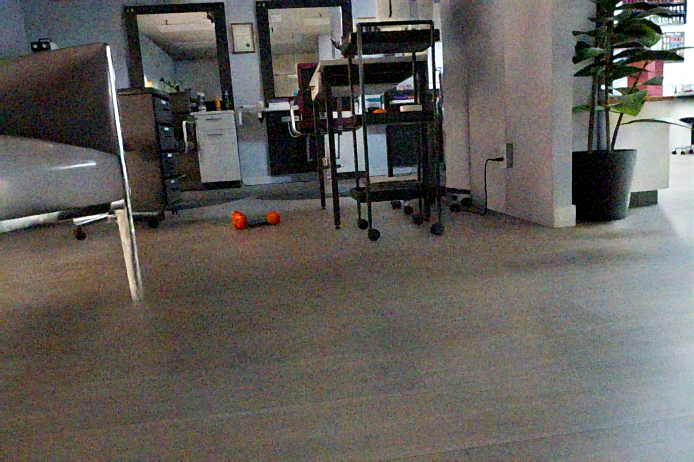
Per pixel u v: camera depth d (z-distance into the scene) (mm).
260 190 5207
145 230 2912
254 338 1126
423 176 2516
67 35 5592
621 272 1437
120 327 1259
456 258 1738
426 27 2527
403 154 6253
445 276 1523
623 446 655
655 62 2579
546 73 2100
